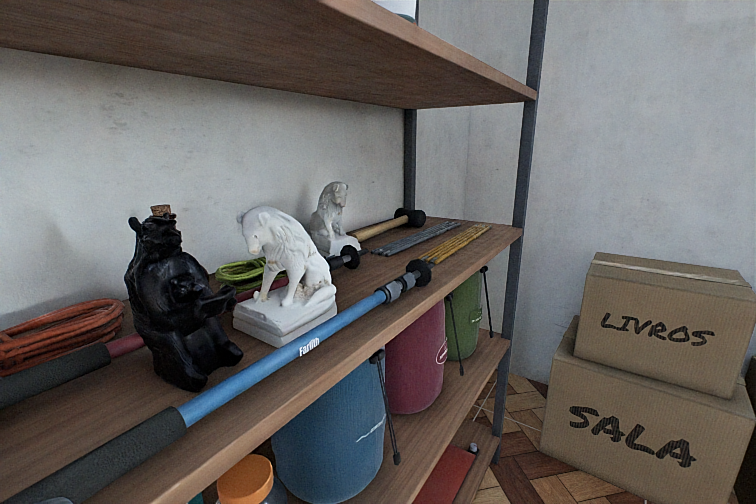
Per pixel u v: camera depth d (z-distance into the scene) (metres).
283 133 0.773
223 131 0.660
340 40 0.398
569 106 1.388
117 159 0.530
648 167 1.301
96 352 0.363
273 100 0.739
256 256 0.764
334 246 0.752
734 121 1.152
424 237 0.900
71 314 0.446
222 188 0.676
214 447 0.284
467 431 1.277
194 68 0.533
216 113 0.644
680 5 1.155
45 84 0.454
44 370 0.332
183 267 0.356
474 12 1.479
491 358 1.040
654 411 1.076
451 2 1.303
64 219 0.490
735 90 1.134
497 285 1.727
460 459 1.151
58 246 0.490
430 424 0.795
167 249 0.332
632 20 1.227
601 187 1.396
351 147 0.966
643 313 1.075
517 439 1.394
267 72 0.566
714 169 1.206
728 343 0.980
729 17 1.103
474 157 1.637
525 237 1.600
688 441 1.042
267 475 0.434
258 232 0.405
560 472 1.252
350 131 0.953
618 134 1.326
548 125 1.443
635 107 1.280
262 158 0.739
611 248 1.428
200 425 0.307
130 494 0.246
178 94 0.586
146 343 0.358
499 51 1.475
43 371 0.331
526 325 1.697
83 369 0.353
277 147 0.765
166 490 0.249
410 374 0.784
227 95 0.656
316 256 0.475
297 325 0.431
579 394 1.197
